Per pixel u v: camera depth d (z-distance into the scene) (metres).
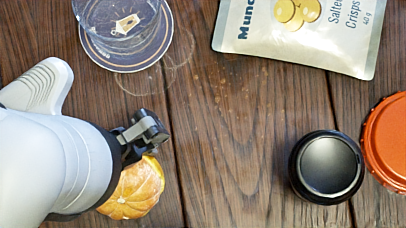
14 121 0.508
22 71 0.899
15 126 0.504
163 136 0.766
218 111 0.889
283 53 0.876
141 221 0.870
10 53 0.903
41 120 0.595
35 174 0.495
